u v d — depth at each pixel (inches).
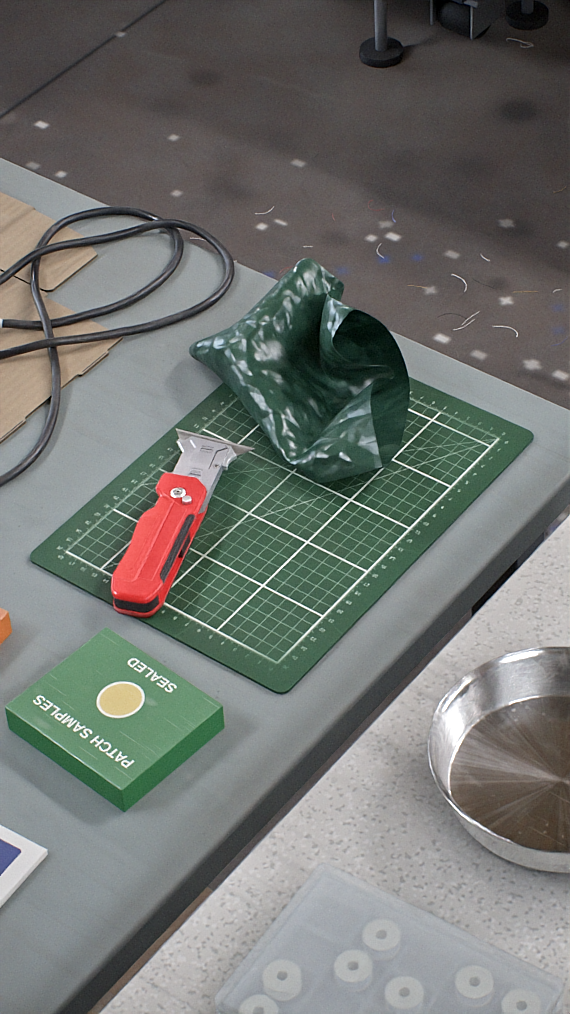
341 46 136.20
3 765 57.96
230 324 69.95
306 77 134.04
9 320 69.66
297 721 58.62
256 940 50.07
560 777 52.35
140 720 57.70
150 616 61.16
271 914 50.54
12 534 63.84
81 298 71.11
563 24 136.96
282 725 58.54
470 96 132.03
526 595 57.08
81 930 54.29
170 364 68.73
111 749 57.06
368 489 64.41
